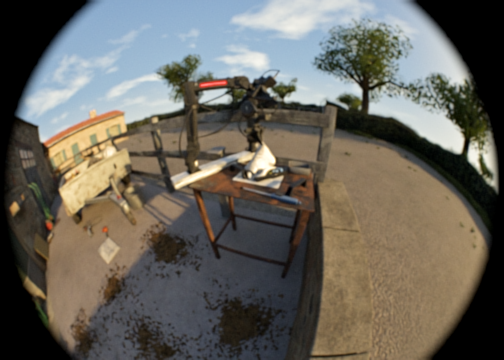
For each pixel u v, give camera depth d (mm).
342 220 708
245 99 628
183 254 1063
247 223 1400
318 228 872
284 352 426
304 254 1056
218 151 1062
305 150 3503
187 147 636
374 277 728
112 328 313
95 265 715
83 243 866
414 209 1278
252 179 718
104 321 319
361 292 347
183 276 887
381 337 280
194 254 1075
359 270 434
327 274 456
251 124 659
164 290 755
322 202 862
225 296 782
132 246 1049
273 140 4405
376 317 440
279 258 1046
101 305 421
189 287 815
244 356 417
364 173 2367
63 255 547
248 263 1019
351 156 3268
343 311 307
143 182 2246
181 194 1864
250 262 1026
